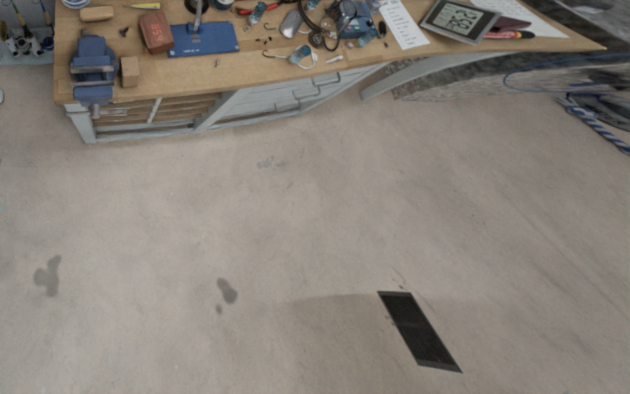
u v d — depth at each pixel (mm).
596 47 918
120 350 1072
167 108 1202
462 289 1223
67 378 1037
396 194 1385
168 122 1516
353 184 1414
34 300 1147
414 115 1614
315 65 872
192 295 1168
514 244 1320
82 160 1532
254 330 1110
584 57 1044
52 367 1049
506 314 1206
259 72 864
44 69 1802
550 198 1429
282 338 1103
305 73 859
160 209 1397
